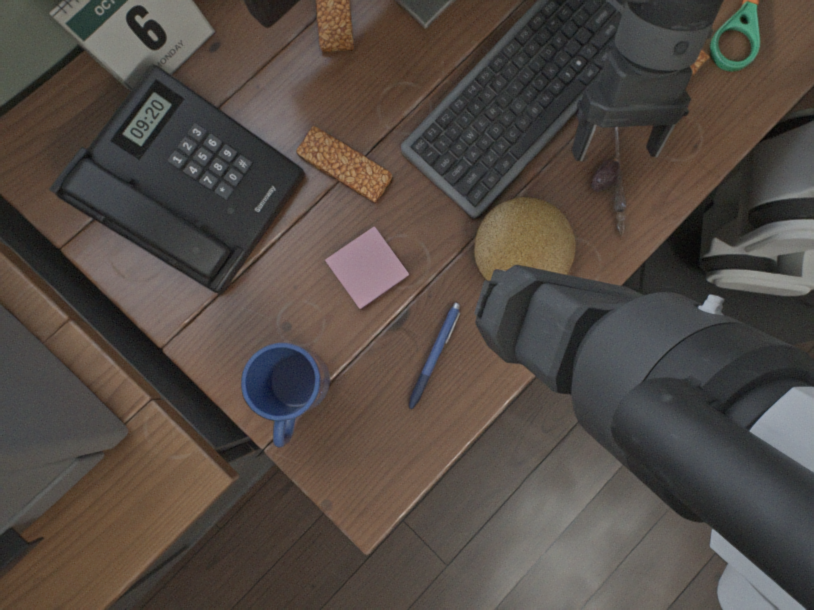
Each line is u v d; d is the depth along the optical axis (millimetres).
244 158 737
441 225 780
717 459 198
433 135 767
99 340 712
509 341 347
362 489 738
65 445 557
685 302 291
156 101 711
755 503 183
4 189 760
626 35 620
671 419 217
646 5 586
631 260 786
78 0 658
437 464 746
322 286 764
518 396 1507
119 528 674
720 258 1233
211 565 1430
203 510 683
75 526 672
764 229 931
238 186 740
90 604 664
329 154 769
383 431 747
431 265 773
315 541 1446
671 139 807
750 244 996
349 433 745
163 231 684
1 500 542
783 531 174
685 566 1479
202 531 1280
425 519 1463
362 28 805
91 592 665
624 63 651
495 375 761
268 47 796
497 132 775
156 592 1418
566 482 1488
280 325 756
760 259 1208
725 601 228
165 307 752
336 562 1443
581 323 312
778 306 1387
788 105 820
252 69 792
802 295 1372
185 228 692
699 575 1478
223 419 834
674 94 669
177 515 678
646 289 1378
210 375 745
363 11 808
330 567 1441
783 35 831
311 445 741
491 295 349
